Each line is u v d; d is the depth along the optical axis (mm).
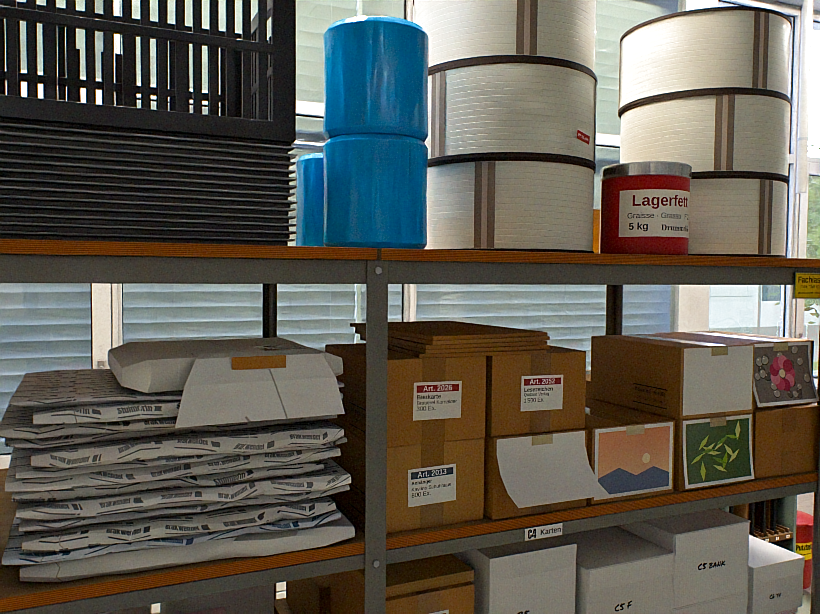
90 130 1096
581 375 1493
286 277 1208
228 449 1167
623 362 1762
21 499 1096
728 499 1652
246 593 1677
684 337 1847
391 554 1310
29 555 1083
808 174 4872
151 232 1145
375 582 1294
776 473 1736
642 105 1777
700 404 1621
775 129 1697
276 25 1204
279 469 1249
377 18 1276
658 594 1597
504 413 1420
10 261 1041
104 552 1126
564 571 1510
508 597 1456
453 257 1324
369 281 1265
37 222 1077
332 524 1281
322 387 1229
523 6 1428
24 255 1048
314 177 1506
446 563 1470
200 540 1171
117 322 3141
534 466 1428
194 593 1168
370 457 1280
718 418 1643
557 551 1498
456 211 1485
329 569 1262
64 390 1173
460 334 1397
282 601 2026
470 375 1384
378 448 1285
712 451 1637
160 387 1146
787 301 4893
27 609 1070
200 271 1151
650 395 1680
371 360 1273
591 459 1505
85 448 1094
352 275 1256
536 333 1462
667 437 1585
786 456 1748
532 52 1434
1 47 1381
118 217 1114
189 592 1165
